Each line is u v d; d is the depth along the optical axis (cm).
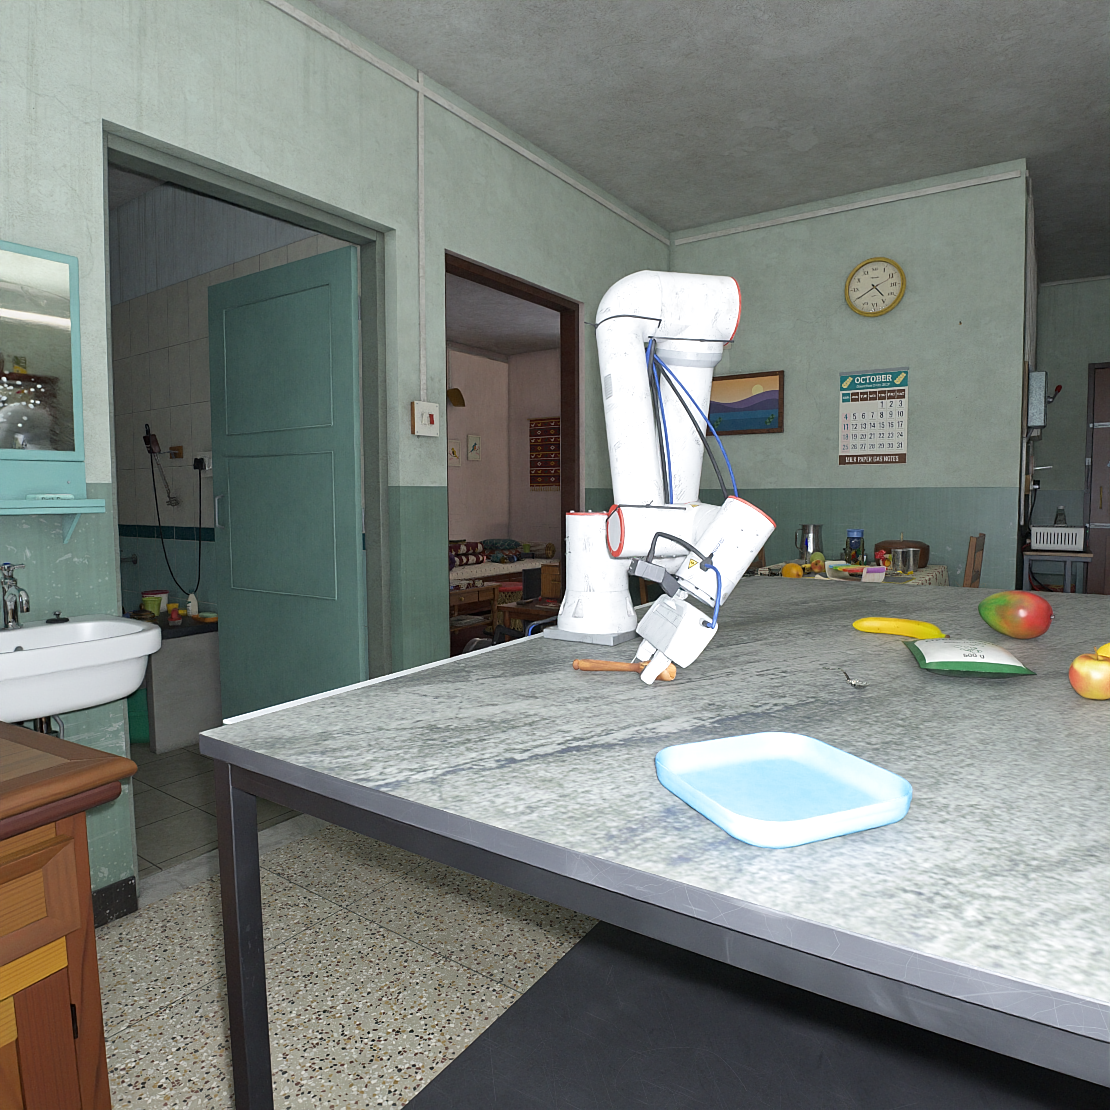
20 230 165.5
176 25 192.5
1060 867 49.7
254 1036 82.3
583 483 370.2
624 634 130.7
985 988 39.1
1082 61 254.8
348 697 95.0
